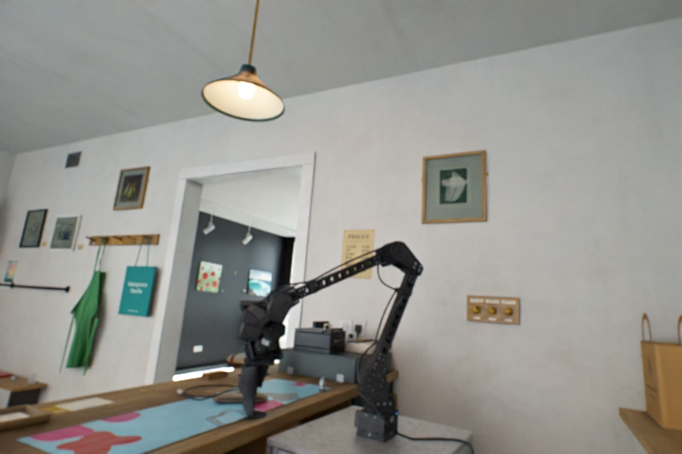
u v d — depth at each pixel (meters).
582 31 2.004
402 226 2.256
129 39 2.304
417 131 2.347
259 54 2.367
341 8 1.954
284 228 8.134
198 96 2.919
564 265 1.856
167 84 2.778
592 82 1.980
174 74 2.644
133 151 3.543
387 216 2.311
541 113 2.056
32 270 3.836
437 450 1.038
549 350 1.807
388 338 1.183
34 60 2.585
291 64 2.447
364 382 1.107
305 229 2.522
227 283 7.458
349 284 2.321
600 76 1.970
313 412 1.309
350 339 2.067
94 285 3.252
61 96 3.055
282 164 2.725
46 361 3.423
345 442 1.053
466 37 2.104
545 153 2.003
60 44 2.395
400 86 2.468
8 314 3.850
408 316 2.126
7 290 3.955
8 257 4.088
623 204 1.806
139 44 2.345
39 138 3.970
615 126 1.891
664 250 1.703
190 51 2.381
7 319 3.838
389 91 2.495
